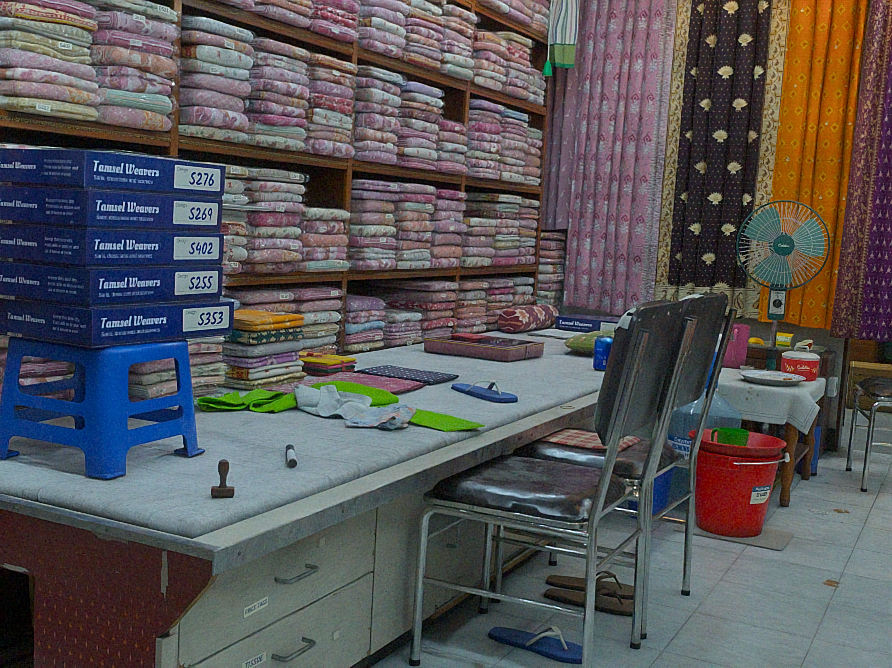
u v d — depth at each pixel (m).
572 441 2.790
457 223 4.403
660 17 5.141
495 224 4.760
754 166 4.993
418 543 2.337
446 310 4.461
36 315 1.931
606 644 2.552
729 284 5.081
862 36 4.736
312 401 2.668
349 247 3.792
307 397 2.662
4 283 1.954
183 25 2.903
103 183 1.890
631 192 5.274
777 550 3.400
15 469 1.937
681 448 3.772
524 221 5.117
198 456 2.119
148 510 1.723
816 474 4.509
